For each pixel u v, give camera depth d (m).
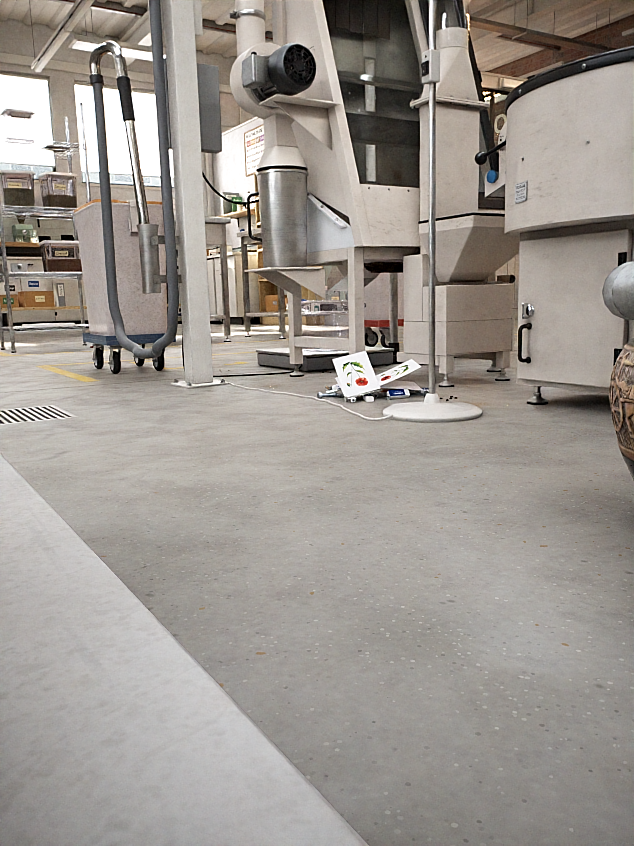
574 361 1.841
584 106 1.612
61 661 0.155
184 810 0.109
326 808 0.109
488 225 2.260
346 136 2.466
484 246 2.356
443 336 2.424
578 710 0.541
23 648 0.162
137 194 2.646
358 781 0.468
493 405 2.021
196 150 2.562
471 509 1.049
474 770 0.476
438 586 0.775
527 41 10.263
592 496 1.100
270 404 2.156
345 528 0.977
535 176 1.747
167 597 0.765
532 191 1.762
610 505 1.052
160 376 3.059
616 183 1.588
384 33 2.902
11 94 9.384
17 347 5.480
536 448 1.448
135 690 0.143
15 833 0.106
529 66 11.111
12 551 0.226
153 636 0.166
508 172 1.895
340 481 1.228
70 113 9.701
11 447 1.603
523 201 1.801
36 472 1.356
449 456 1.397
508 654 0.626
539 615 0.700
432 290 1.837
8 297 4.830
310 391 2.433
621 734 0.511
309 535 0.953
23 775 0.118
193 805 0.110
